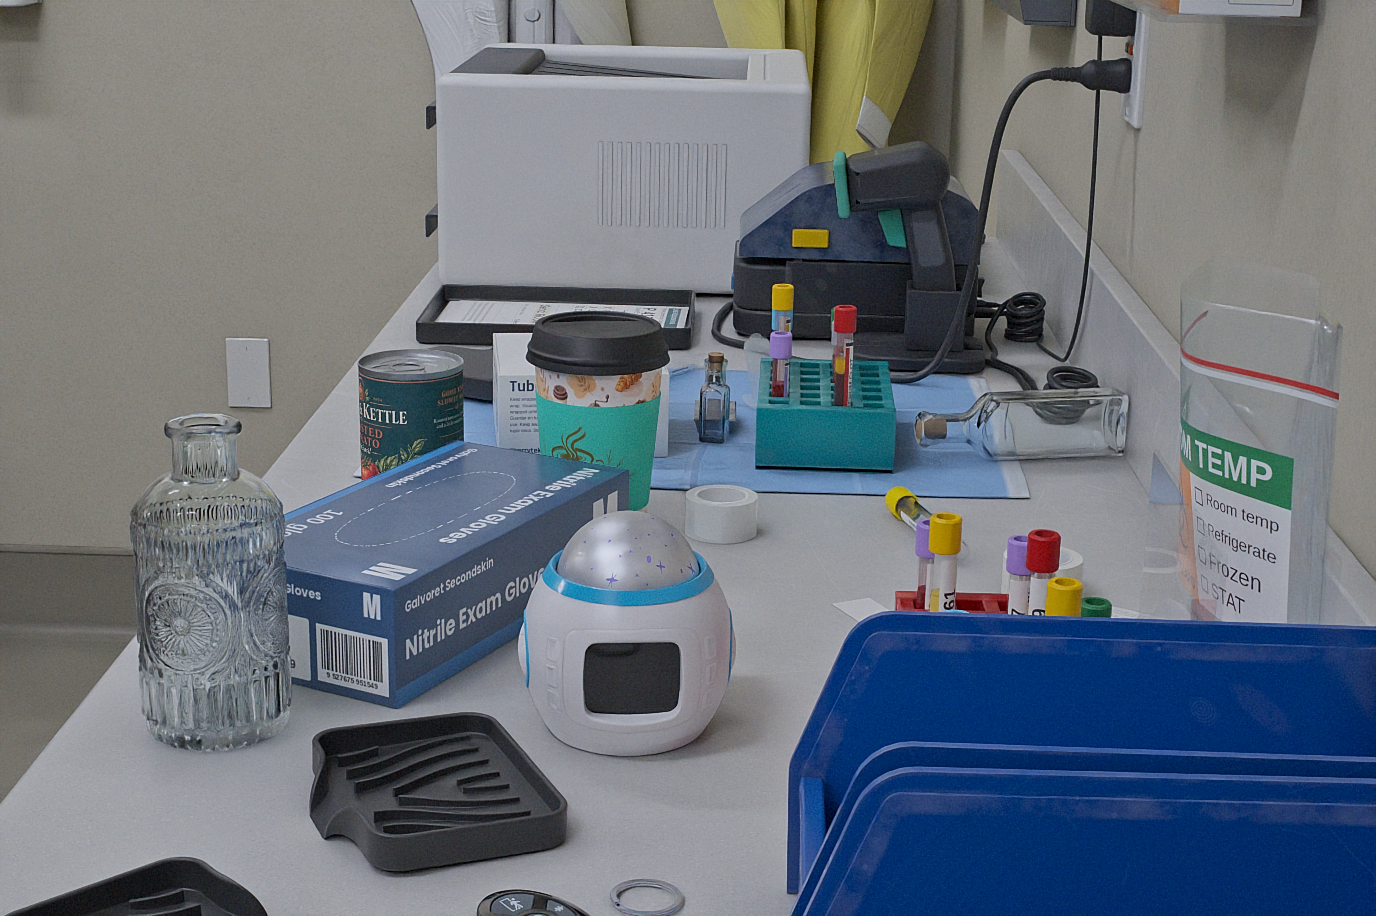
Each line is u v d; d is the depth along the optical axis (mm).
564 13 2967
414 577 1028
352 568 1039
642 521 980
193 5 3134
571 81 1929
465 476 1194
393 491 1164
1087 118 1830
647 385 1257
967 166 2879
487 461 1224
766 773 966
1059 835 681
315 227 3226
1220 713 821
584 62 2239
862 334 1788
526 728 1010
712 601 979
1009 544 1024
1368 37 984
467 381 1585
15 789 933
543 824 881
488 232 1970
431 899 844
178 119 3185
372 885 855
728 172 1945
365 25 3134
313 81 3161
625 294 1926
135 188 3219
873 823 682
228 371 3293
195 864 830
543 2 3005
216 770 957
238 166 3203
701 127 1934
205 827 902
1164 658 816
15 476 3363
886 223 1719
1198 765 693
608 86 1927
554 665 966
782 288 1472
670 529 985
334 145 3188
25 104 3187
